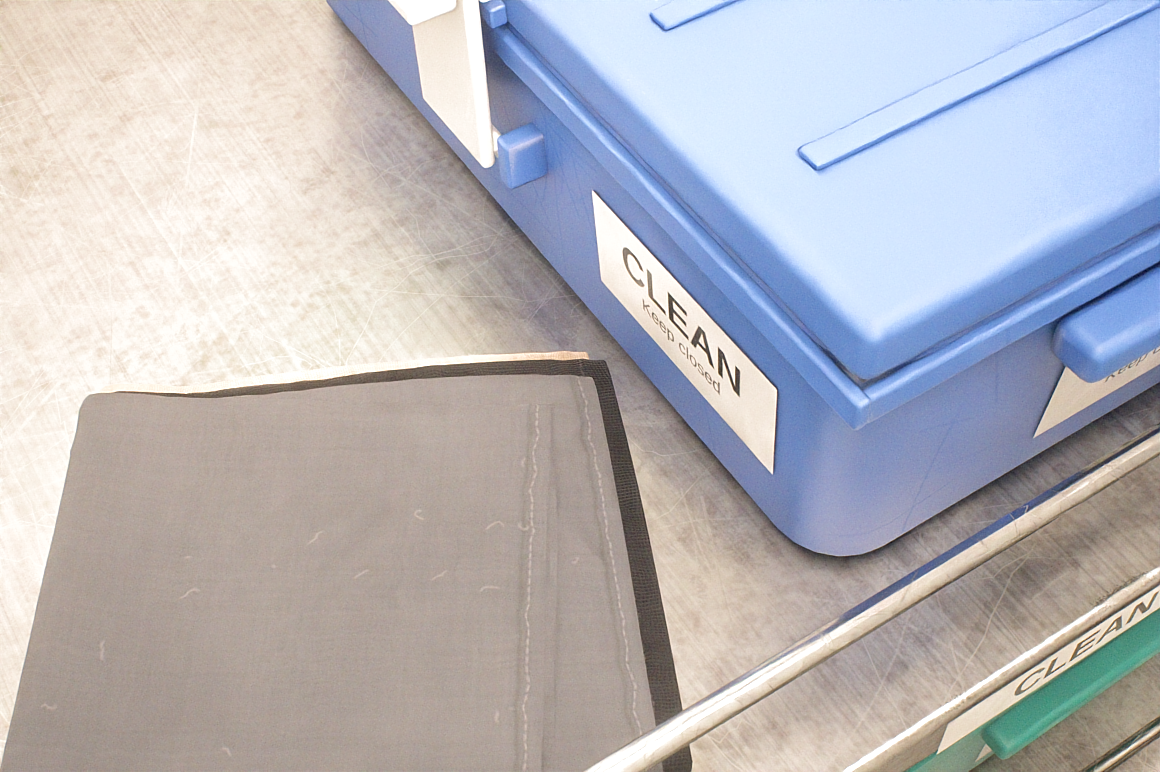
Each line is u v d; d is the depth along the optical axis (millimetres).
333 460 436
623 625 406
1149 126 353
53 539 408
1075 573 420
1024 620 411
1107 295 370
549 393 453
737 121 358
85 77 572
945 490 416
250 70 572
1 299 499
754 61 372
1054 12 381
